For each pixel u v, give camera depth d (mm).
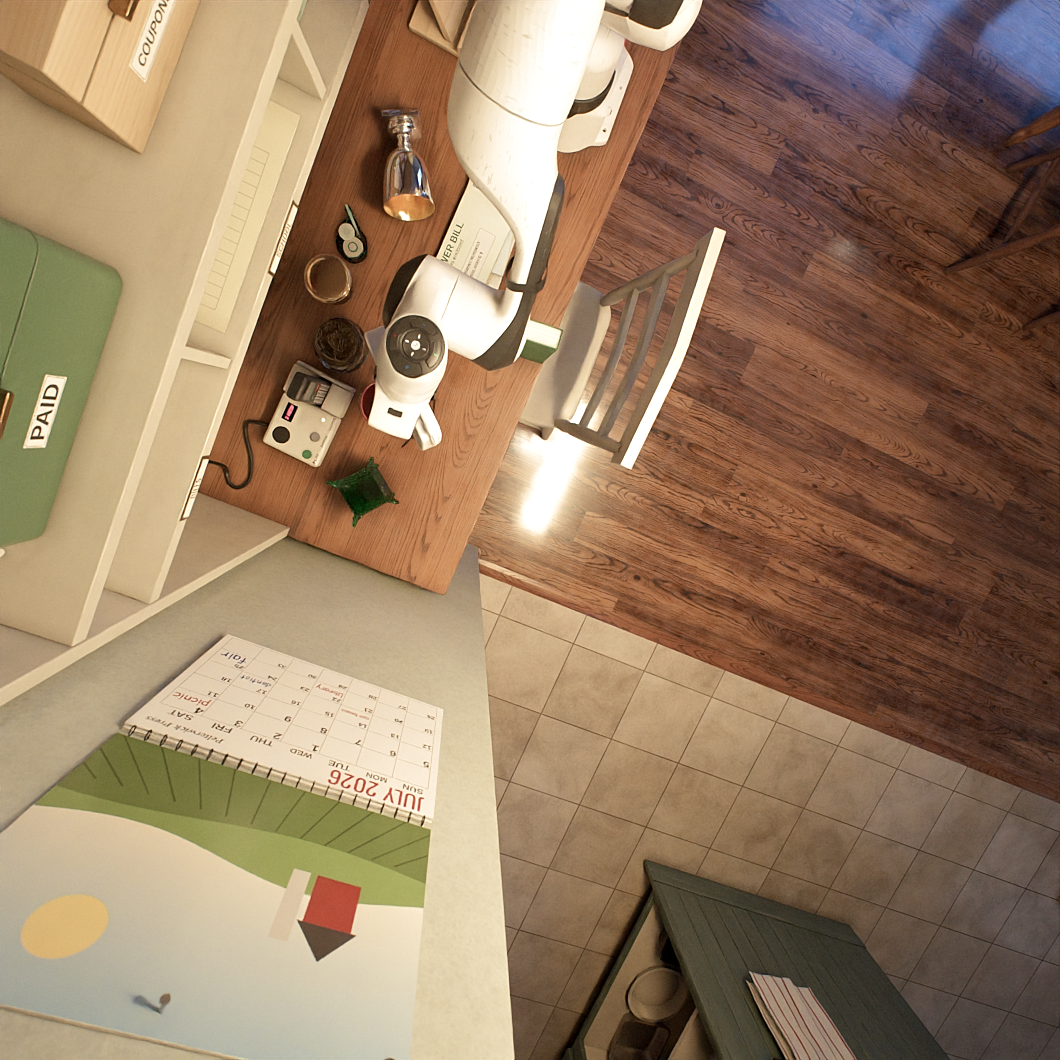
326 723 611
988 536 2130
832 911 2379
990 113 1845
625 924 2285
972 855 2400
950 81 1814
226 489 1091
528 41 435
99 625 552
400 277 665
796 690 2163
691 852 2254
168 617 696
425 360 637
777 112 1778
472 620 1173
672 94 1738
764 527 2032
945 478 2068
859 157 1829
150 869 382
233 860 414
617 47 818
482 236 1043
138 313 460
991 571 2159
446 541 1154
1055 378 2040
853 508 2053
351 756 575
